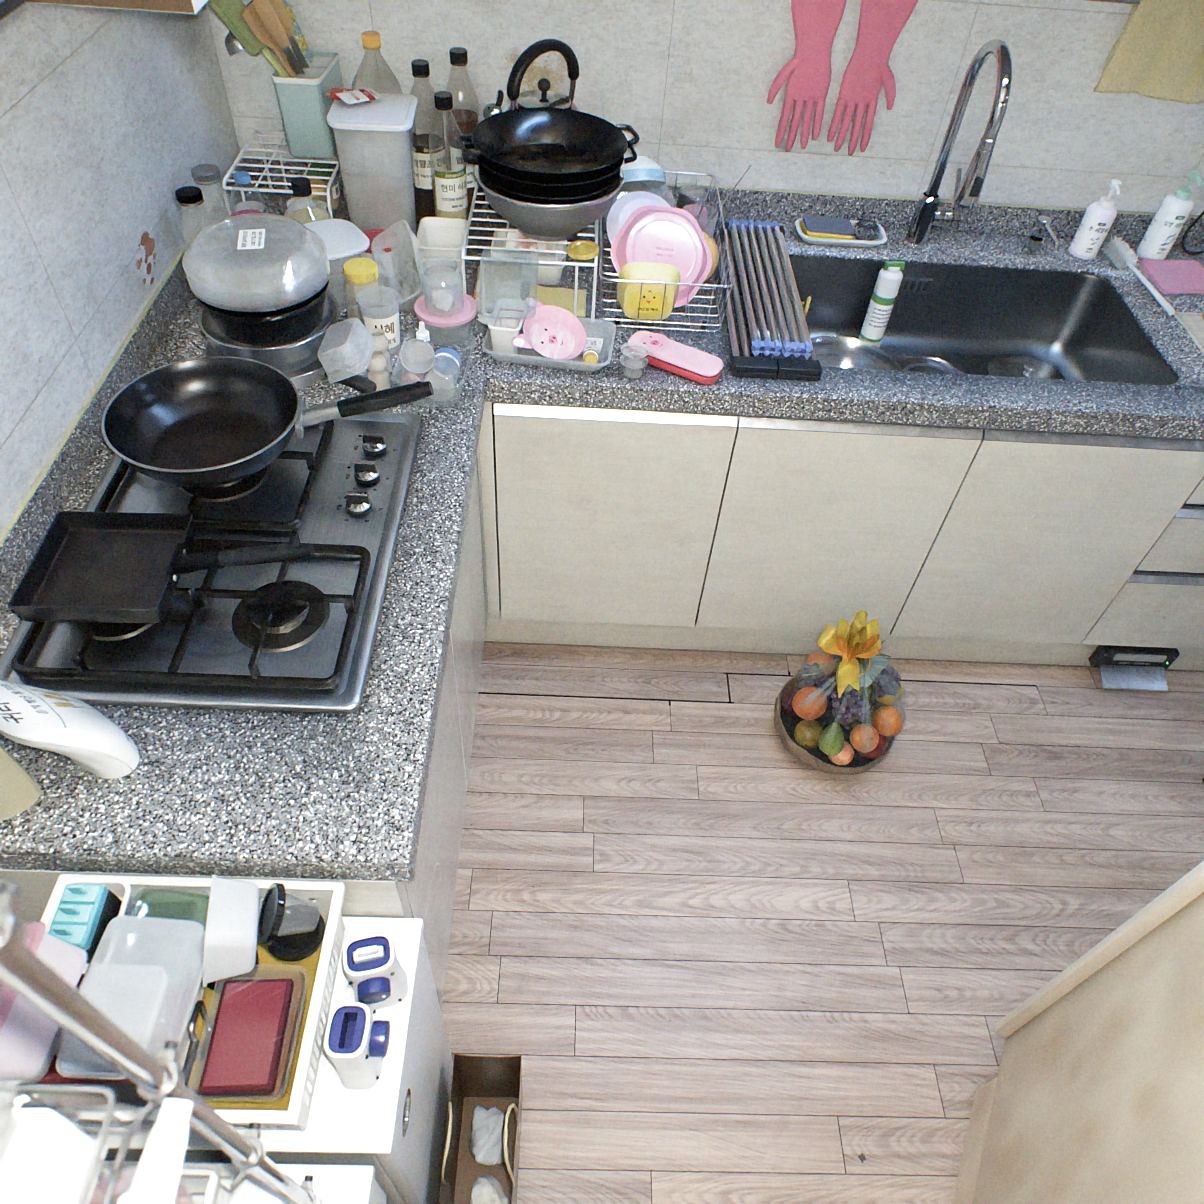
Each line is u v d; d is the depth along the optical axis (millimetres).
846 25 1787
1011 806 2071
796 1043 1705
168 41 1616
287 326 1473
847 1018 1740
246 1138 682
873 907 1891
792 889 1906
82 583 1168
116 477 1346
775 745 2141
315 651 1179
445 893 1538
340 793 1054
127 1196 512
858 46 1794
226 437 1375
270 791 1051
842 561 1985
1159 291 1966
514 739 2109
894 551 1961
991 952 1843
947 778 2110
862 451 1753
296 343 1631
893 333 2131
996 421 1672
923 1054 1705
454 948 1783
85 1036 436
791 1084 1657
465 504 1410
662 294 1663
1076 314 2086
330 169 1813
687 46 1817
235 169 1938
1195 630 2158
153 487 1364
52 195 1282
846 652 1934
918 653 2320
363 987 964
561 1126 1590
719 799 2037
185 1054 996
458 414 1536
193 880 1009
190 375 1398
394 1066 1003
